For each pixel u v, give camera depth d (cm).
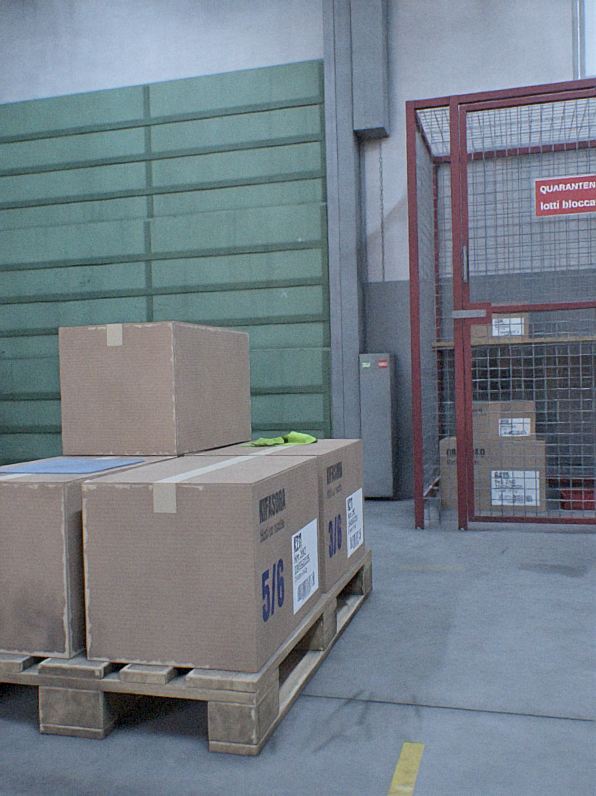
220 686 150.1
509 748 149.4
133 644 159.1
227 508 153.1
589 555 306.9
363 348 472.5
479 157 449.4
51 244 518.7
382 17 448.3
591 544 326.7
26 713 171.6
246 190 486.0
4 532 166.7
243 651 153.2
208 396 234.8
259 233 479.4
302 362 469.4
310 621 186.7
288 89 476.8
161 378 216.2
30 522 164.8
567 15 438.0
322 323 470.4
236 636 153.4
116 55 513.4
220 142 489.7
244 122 485.0
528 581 270.4
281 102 477.4
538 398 448.5
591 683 179.8
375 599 253.1
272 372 474.7
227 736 150.0
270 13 484.3
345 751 149.9
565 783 136.2
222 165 489.8
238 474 167.0
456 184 359.2
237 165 487.1
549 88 347.5
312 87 472.7
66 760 149.4
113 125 508.4
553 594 253.5
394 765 144.0
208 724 151.1
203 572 154.8
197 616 155.4
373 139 469.5
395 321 469.3
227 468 179.5
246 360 263.3
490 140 451.2
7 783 141.4
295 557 180.8
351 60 454.6
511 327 414.1
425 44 459.5
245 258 482.4
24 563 165.5
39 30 528.2
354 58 451.0
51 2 525.1
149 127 501.7
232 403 251.6
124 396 220.1
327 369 464.7
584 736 153.6
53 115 520.8
